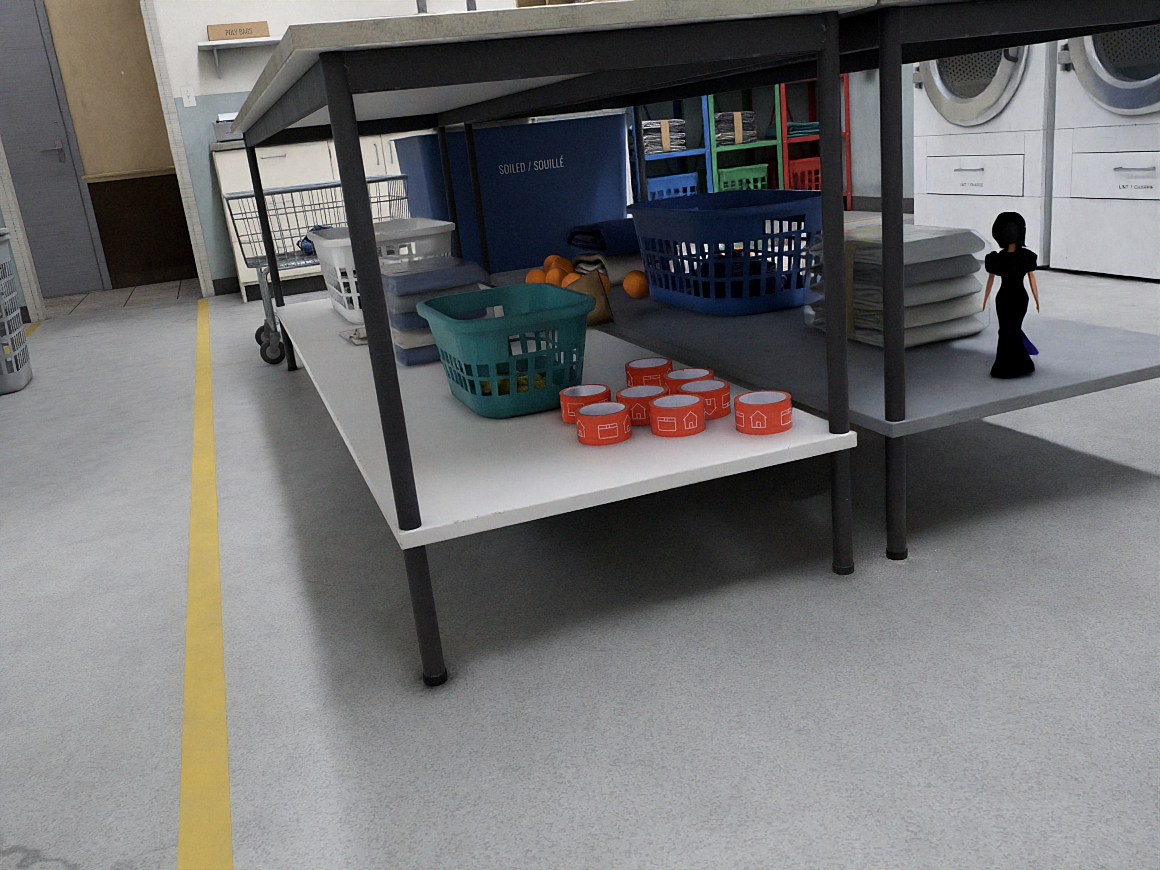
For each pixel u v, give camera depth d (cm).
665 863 107.1
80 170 725.0
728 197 311.7
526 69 130.9
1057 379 177.4
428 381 229.2
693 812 114.5
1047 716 124.7
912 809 111.1
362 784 126.3
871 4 140.9
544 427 182.9
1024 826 106.7
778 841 108.5
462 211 404.3
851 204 730.8
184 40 603.3
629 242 332.6
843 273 153.9
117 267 749.7
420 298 244.8
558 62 132.1
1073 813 107.8
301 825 119.7
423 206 416.6
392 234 307.6
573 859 109.2
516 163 405.9
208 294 641.4
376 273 130.5
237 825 121.0
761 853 107.0
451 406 204.9
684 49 137.4
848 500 164.6
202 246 633.3
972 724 124.7
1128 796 109.4
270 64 151.4
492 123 674.5
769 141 696.4
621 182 423.6
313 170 585.5
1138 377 178.7
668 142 683.2
